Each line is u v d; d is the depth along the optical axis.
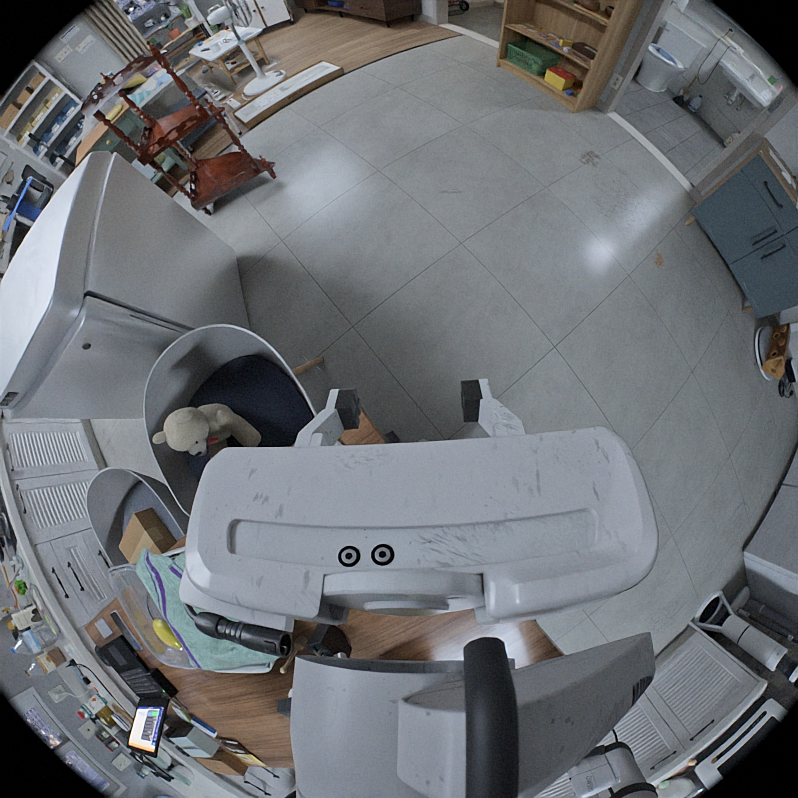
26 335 0.347
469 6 1.311
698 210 0.983
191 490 0.760
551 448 0.119
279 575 0.094
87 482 1.130
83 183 0.383
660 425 1.145
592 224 1.219
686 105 1.180
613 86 0.994
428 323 1.255
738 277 0.979
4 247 0.793
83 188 0.388
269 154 1.384
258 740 0.483
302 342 1.293
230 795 0.379
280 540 0.106
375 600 0.089
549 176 1.248
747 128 0.469
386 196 1.303
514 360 1.220
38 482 0.788
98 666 0.497
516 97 1.290
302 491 0.119
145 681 0.502
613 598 1.111
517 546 0.096
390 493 0.115
